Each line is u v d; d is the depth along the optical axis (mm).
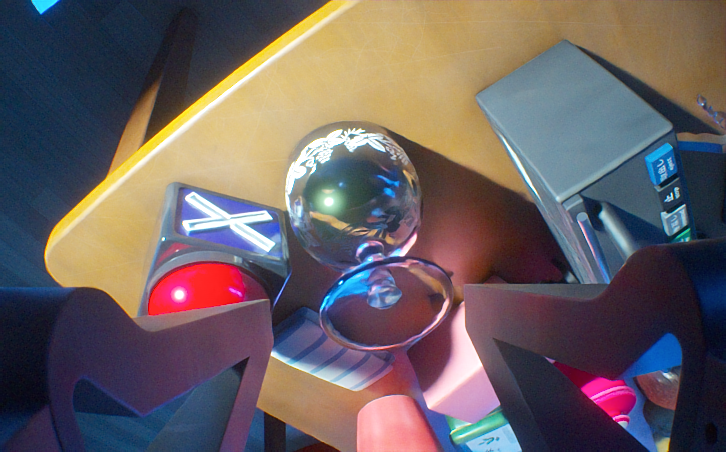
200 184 404
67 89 993
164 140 377
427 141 421
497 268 529
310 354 518
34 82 961
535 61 383
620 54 402
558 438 78
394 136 412
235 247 368
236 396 90
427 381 523
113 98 1032
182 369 70
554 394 87
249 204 416
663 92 434
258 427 1868
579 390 87
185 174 395
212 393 91
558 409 84
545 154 322
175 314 86
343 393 611
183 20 881
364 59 368
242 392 94
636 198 310
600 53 399
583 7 371
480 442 634
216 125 376
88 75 987
